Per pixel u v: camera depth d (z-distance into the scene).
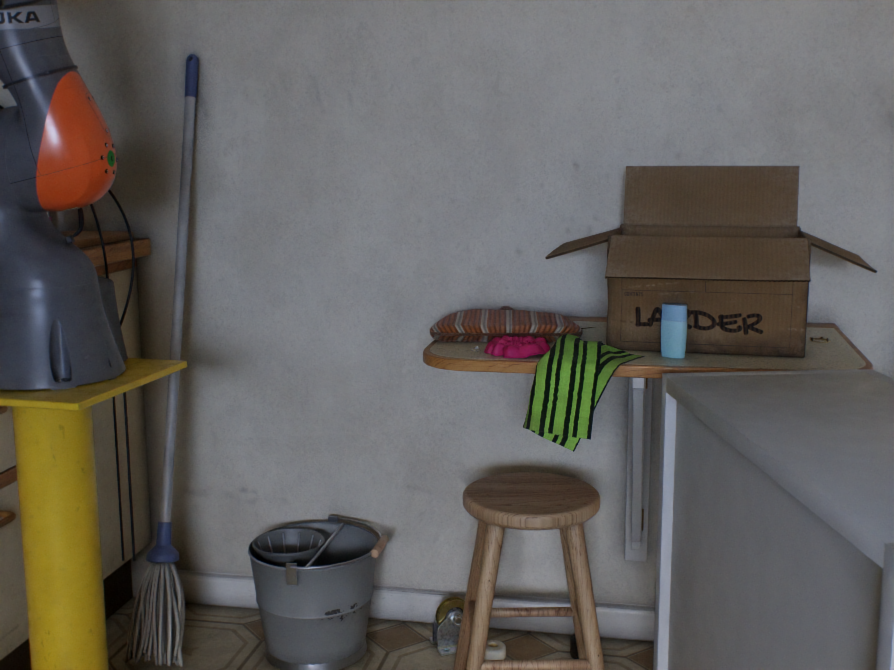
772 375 1.665
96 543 1.822
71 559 1.781
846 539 1.079
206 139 2.427
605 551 2.415
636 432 2.039
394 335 2.422
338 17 2.321
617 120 2.246
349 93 2.346
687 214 2.130
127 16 2.412
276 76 2.370
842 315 2.227
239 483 2.560
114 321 1.868
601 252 2.300
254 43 2.367
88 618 1.815
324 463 2.509
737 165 2.216
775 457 1.226
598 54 2.231
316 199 2.402
